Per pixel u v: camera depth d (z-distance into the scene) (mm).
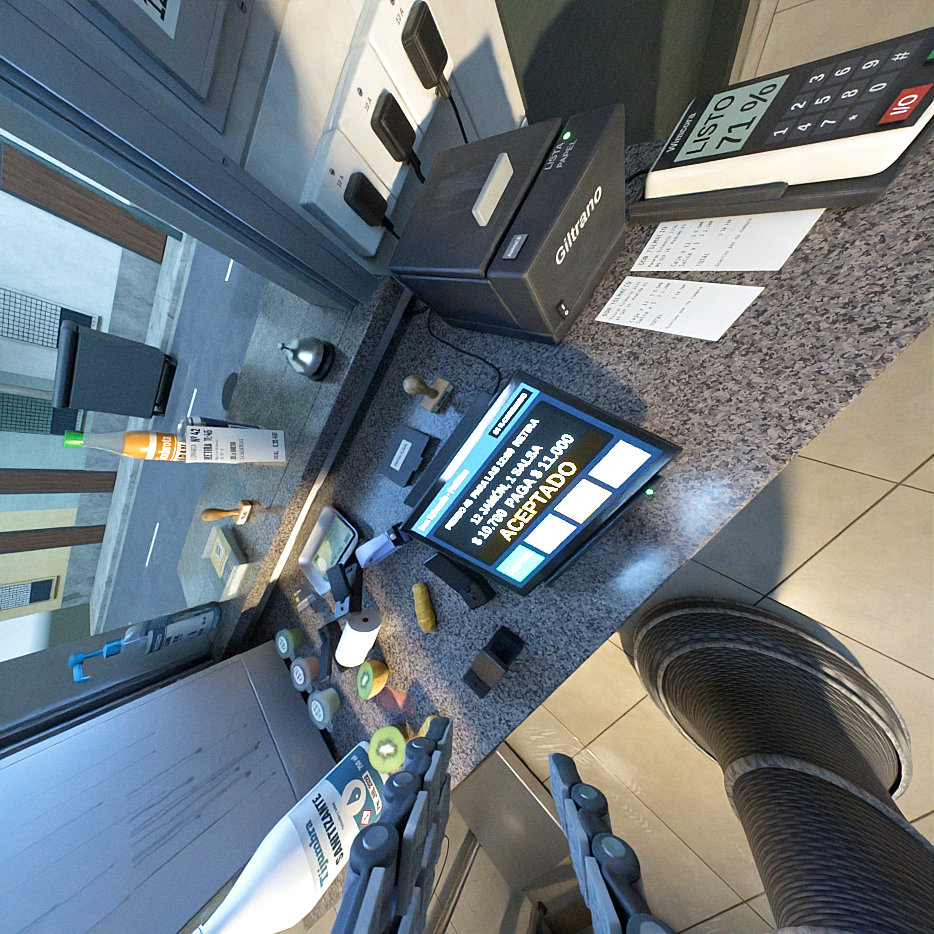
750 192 212
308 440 450
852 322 195
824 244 206
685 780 879
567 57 484
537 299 230
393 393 461
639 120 690
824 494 764
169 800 359
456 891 1017
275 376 538
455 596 363
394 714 407
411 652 398
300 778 422
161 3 190
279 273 353
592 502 249
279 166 278
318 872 304
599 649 1038
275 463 510
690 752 877
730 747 543
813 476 777
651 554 250
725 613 776
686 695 699
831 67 179
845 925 307
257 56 234
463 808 1207
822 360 202
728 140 205
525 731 1166
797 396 207
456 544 289
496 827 1120
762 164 199
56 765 351
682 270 252
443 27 301
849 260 198
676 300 253
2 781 327
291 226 287
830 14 658
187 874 317
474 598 320
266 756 430
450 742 144
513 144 213
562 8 435
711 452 232
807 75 185
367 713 439
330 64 263
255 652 563
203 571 689
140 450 450
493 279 223
